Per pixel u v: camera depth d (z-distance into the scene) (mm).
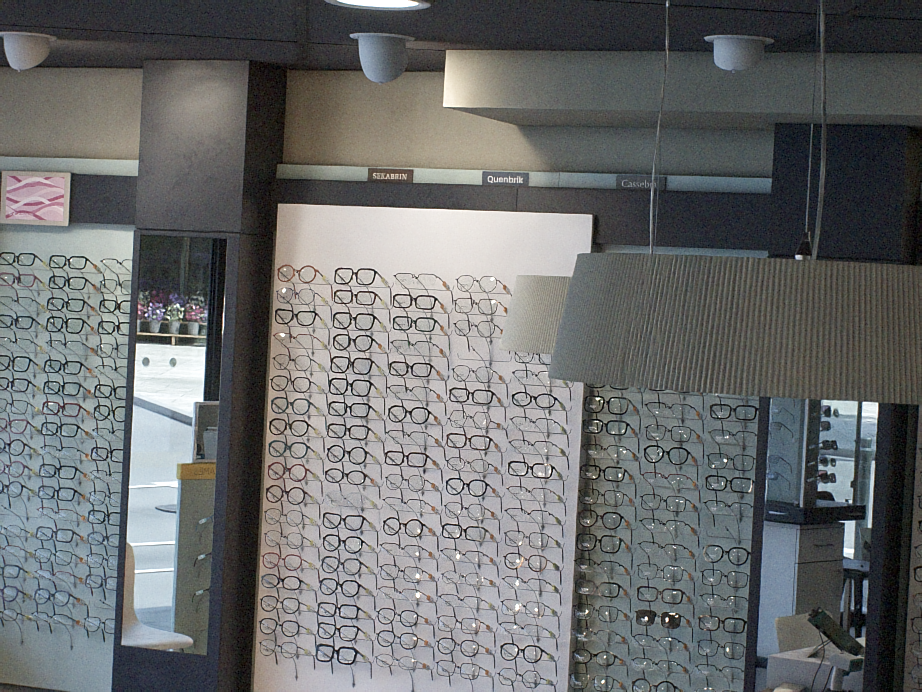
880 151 6084
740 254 6438
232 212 6807
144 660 6908
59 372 7268
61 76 7319
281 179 6943
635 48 5984
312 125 6987
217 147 6826
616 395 6574
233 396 6811
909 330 2522
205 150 6842
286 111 7020
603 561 6452
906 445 6262
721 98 5942
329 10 5518
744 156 6480
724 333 2536
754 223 6392
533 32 5749
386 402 6783
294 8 5514
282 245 6913
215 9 5614
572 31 5686
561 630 6577
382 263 6789
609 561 6446
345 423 6812
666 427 6364
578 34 5742
